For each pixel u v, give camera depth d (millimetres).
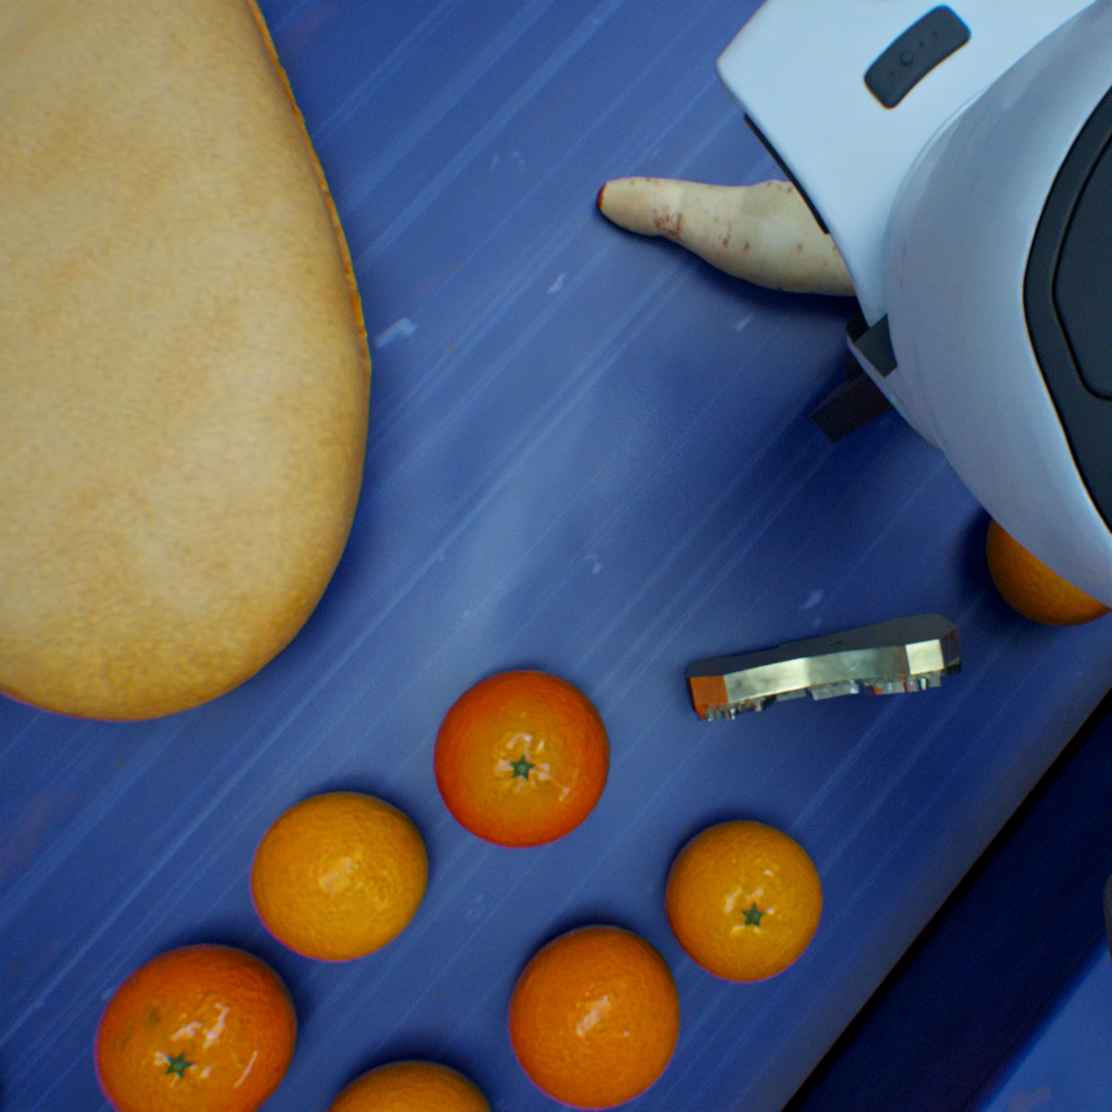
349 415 372
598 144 459
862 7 251
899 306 231
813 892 432
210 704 429
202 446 344
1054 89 134
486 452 449
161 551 343
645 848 457
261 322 353
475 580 447
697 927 420
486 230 451
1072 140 127
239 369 348
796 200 436
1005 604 486
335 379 367
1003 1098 366
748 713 465
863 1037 460
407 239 445
